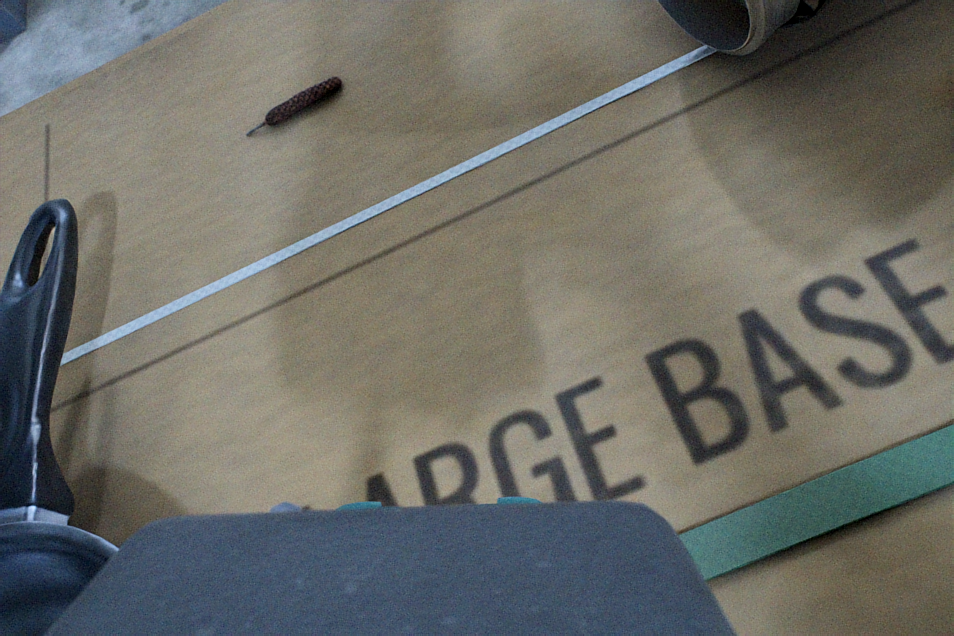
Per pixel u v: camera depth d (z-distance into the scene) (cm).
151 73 54.8
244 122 49.3
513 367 35.6
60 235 40.9
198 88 52.4
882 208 33.7
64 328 39.3
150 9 214.4
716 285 34.4
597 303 35.7
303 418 37.8
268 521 5.2
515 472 33.3
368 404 37.0
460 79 45.2
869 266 32.7
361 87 47.5
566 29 44.4
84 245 48.6
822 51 38.3
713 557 29.1
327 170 45.1
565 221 38.4
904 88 36.0
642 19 42.9
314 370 38.9
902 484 28.4
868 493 28.6
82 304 46.2
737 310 33.5
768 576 28.5
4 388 37.6
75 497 39.8
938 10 37.4
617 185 38.4
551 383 34.6
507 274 38.0
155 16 212.1
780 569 28.5
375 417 36.6
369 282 40.4
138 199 49.0
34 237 41.9
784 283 33.4
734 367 32.4
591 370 34.3
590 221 37.9
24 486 35.7
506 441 34.0
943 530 27.6
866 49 37.6
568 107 41.7
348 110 46.9
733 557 28.9
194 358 41.7
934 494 28.2
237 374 40.3
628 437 32.4
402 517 5.2
